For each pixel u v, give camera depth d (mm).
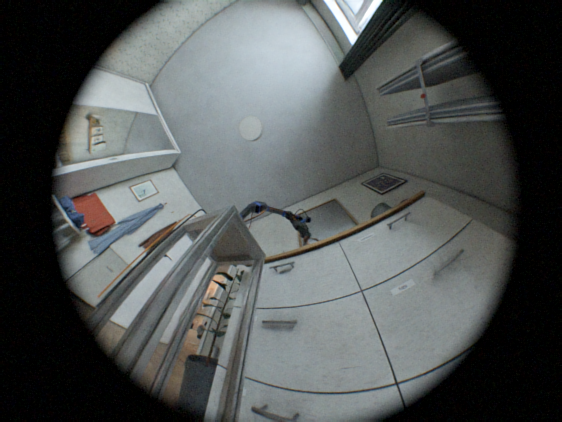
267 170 1828
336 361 120
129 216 762
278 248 1281
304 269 426
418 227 275
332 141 1566
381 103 939
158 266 849
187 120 1321
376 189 1236
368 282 258
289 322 233
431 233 223
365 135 1465
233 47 782
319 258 439
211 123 1404
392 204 913
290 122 1452
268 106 1330
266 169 1820
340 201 1471
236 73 1030
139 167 890
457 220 169
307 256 479
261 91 1208
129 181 839
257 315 312
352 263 343
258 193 2037
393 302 170
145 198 1056
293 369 129
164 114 1179
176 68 784
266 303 349
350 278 302
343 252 420
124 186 759
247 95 1229
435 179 688
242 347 154
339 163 1735
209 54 785
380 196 1110
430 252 190
